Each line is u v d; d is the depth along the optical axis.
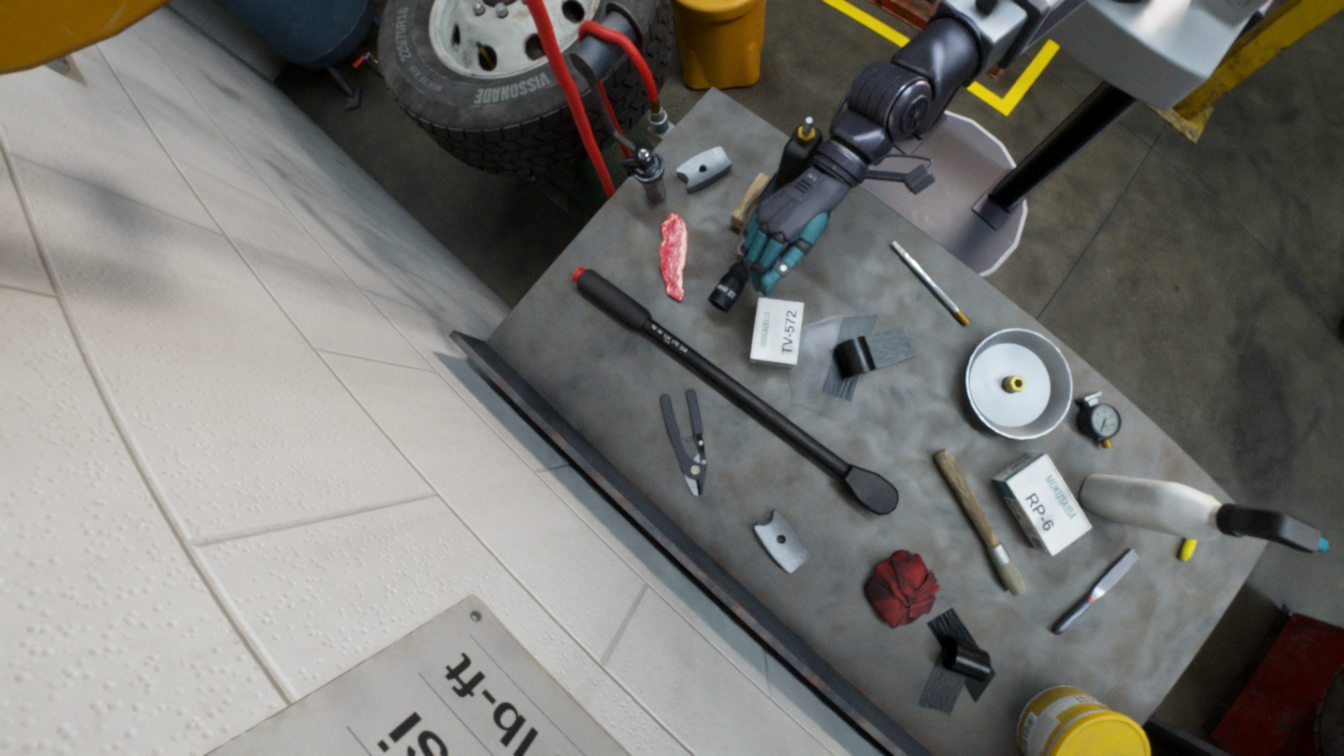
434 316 0.847
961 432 0.626
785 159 0.537
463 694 0.235
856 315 0.668
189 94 0.780
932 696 0.585
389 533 0.304
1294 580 1.194
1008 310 0.637
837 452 0.648
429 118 0.963
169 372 0.260
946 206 1.300
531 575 0.389
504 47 0.968
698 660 0.473
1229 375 1.324
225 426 0.265
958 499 0.615
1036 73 1.554
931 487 0.623
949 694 0.582
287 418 0.318
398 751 0.184
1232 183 1.391
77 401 0.193
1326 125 1.341
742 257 0.652
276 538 0.232
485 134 0.953
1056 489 0.561
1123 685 0.545
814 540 0.637
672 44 1.082
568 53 0.926
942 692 0.584
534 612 0.349
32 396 0.174
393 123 1.931
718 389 0.683
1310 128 1.353
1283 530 0.323
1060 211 1.484
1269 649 1.140
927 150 1.328
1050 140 0.994
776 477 0.655
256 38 1.909
